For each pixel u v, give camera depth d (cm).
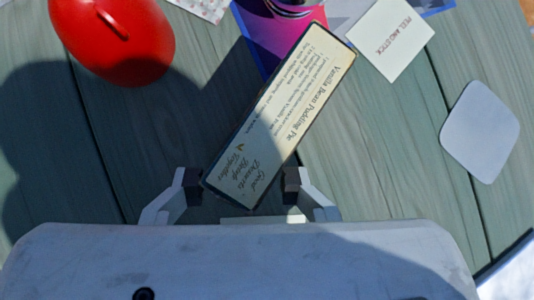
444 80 25.4
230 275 10.4
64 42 15.1
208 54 23.2
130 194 22.2
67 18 13.3
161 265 10.5
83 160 21.9
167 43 20.0
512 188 26.0
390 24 24.7
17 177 21.2
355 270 10.8
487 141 25.6
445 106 25.4
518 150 26.2
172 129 22.7
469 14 26.0
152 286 9.8
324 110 24.1
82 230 11.3
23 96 21.4
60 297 9.0
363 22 24.4
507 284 24.4
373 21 24.6
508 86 26.3
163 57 20.3
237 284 10.1
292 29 23.9
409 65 25.1
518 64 26.5
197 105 23.0
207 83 23.1
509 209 25.9
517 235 26.0
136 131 22.4
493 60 26.1
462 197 25.3
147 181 22.4
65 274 9.7
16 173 21.2
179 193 14.7
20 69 21.5
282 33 23.8
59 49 21.9
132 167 22.3
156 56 19.2
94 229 11.4
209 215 22.8
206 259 10.8
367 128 24.5
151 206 13.5
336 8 24.4
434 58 25.4
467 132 25.4
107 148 22.1
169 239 11.4
